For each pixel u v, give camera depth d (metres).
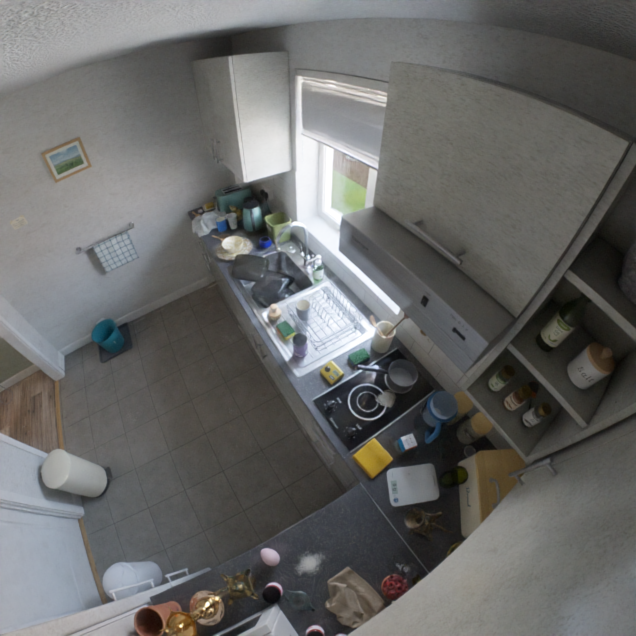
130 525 1.565
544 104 0.286
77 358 2.407
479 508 0.839
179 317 2.753
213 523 1.649
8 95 0.933
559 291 0.649
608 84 0.329
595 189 0.285
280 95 1.282
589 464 0.376
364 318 1.596
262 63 1.103
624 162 0.242
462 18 0.454
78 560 1.259
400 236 0.670
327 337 1.383
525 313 0.508
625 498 0.229
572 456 0.461
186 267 2.735
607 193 0.283
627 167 0.242
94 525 1.516
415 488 1.035
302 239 2.016
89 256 2.018
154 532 1.560
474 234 0.523
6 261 1.539
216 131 1.607
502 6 0.279
